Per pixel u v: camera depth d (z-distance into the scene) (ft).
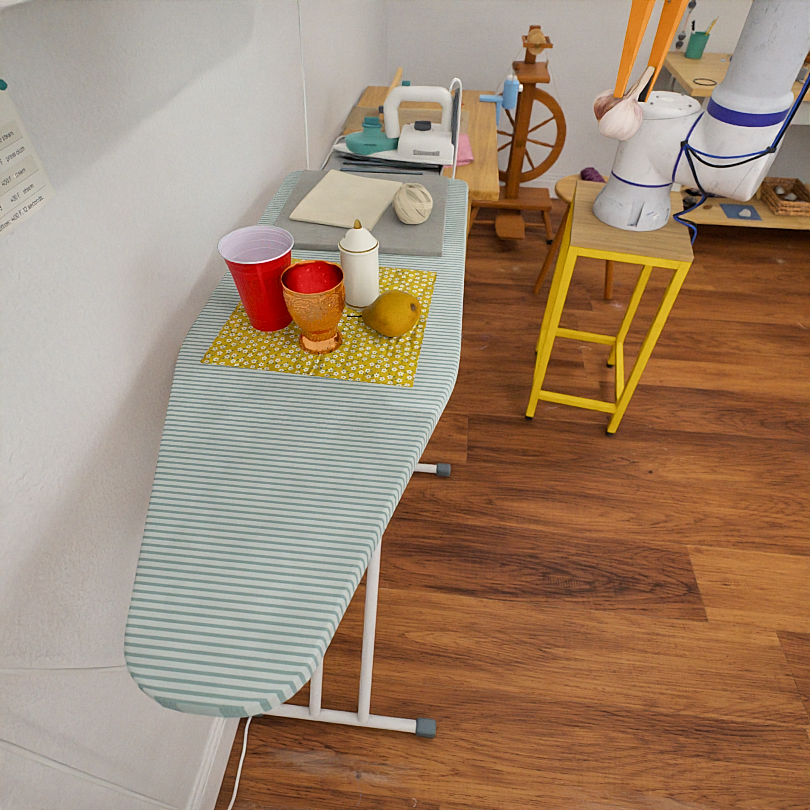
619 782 3.671
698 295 7.819
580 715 3.957
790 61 3.368
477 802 3.586
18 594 1.747
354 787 3.638
